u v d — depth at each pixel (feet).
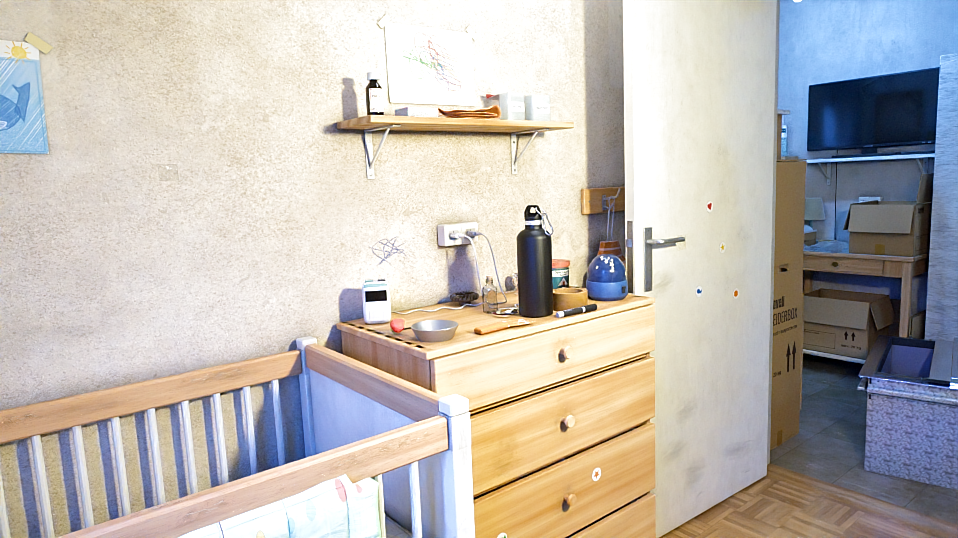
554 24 6.782
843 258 12.015
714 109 7.053
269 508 2.888
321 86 5.193
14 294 4.019
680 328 7.011
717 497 7.755
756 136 7.609
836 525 7.246
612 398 5.587
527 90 6.614
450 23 5.942
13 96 3.928
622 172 7.687
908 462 8.189
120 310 4.401
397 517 4.225
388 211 5.682
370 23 5.425
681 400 7.135
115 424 4.316
